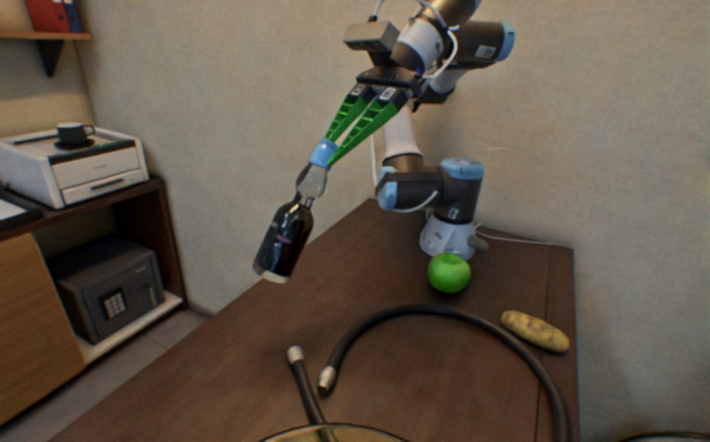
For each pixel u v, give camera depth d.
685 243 0.772
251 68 1.143
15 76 1.403
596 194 0.817
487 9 0.782
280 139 1.196
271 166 1.262
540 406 0.482
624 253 0.836
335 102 1.046
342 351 0.532
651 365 0.902
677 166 0.729
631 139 0.749
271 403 0.468
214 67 1.214
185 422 0.441
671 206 0.759
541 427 0.455
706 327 0.813
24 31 1.320
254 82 1.158
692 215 0.748
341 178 1.138
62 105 1.562
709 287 0.782
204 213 1.553
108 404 0.457
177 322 1.832
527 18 0.755
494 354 0.559
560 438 0.428
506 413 0.470
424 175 0.723
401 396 0.486
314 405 0.450
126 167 1.446
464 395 0.492
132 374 1.546
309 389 0.470
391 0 0.868
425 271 0.754
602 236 0.844
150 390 0.478
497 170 0.901
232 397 0.474
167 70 1.328
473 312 0.645
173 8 1.202
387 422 0.452
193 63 1.253
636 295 0.857
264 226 1.399
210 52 1.198
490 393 0.496
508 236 0.909
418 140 0.970
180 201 1.605
